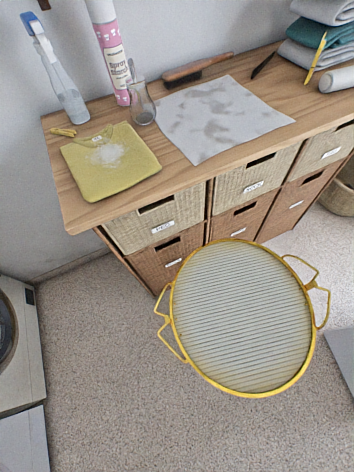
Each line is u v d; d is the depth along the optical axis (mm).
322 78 573
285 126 535
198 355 577
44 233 1012
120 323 1164
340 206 1334
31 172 757
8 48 502
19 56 520
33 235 991
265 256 705
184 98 627
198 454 888
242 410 948
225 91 631
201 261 711
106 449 914
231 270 689
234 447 891
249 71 680
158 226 639
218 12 629
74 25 520
